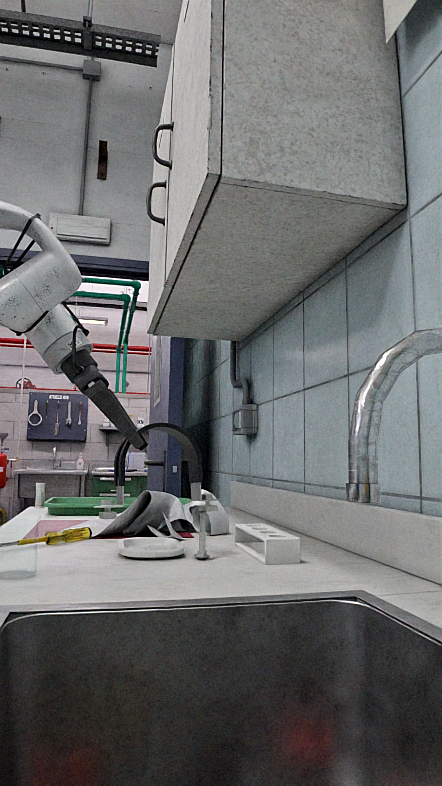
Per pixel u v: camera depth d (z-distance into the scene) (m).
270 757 0.484
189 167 0.810
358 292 0.854
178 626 0.488
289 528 1.069
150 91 2.929
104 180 2.795
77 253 2.709
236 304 1.201
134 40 2.359
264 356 1.350
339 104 0.710
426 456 0.653
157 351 2.366
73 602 0.499
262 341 1.374
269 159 0.671
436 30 0.655
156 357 2.361
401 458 0.709
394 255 0.748
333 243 0.849
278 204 0.722
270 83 0.687
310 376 1.042
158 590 0.555
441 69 0.644
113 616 0.476
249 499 1.364
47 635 0.459
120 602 0.498
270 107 0.682
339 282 0.927
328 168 0.691
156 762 0.460
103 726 0.455
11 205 0.685
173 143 1.060
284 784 0.482
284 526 1.098
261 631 0.505
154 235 1.415
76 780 0.441
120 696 0.464
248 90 0.678
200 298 1.160
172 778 0.460
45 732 0.442
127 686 0.467
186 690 0.478
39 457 5.229
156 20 2.816
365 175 0.704
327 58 0.716
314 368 1.023
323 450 0.964
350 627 0.515
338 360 0.919
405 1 0.663
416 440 0.676
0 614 0.446
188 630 0.489
